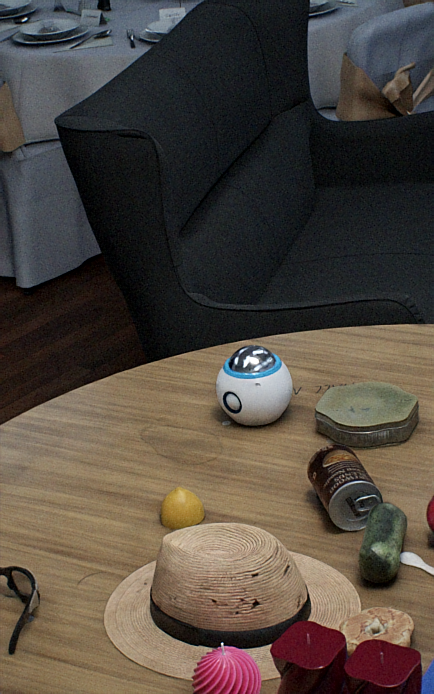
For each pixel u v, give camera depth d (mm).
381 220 3703
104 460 2175
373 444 2128
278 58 3867
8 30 4866
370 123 3983
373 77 4394
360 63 4296
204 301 2964
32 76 4534
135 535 1974
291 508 2001
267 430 2214
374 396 2197
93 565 1916
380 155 3982
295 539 1928
